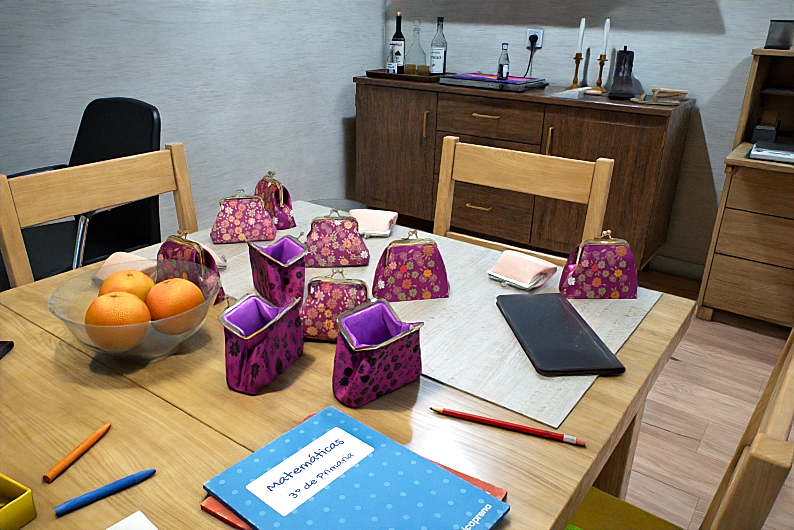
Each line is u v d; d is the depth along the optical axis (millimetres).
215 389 757
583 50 3030
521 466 642
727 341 2452
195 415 708
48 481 603
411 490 589
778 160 2067
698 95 2793
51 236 2075
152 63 2519
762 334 2513
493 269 1077
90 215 1785
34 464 627
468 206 3100
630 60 2767
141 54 2471
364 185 3502
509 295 993
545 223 2918
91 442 652
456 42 3413
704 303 2610
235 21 2796
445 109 3058
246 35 2863
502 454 658
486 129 2959
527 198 2938
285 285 957
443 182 1522
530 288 1027
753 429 798
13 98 2133
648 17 2820
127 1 2374
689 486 1691
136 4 2406
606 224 2747
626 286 1013
